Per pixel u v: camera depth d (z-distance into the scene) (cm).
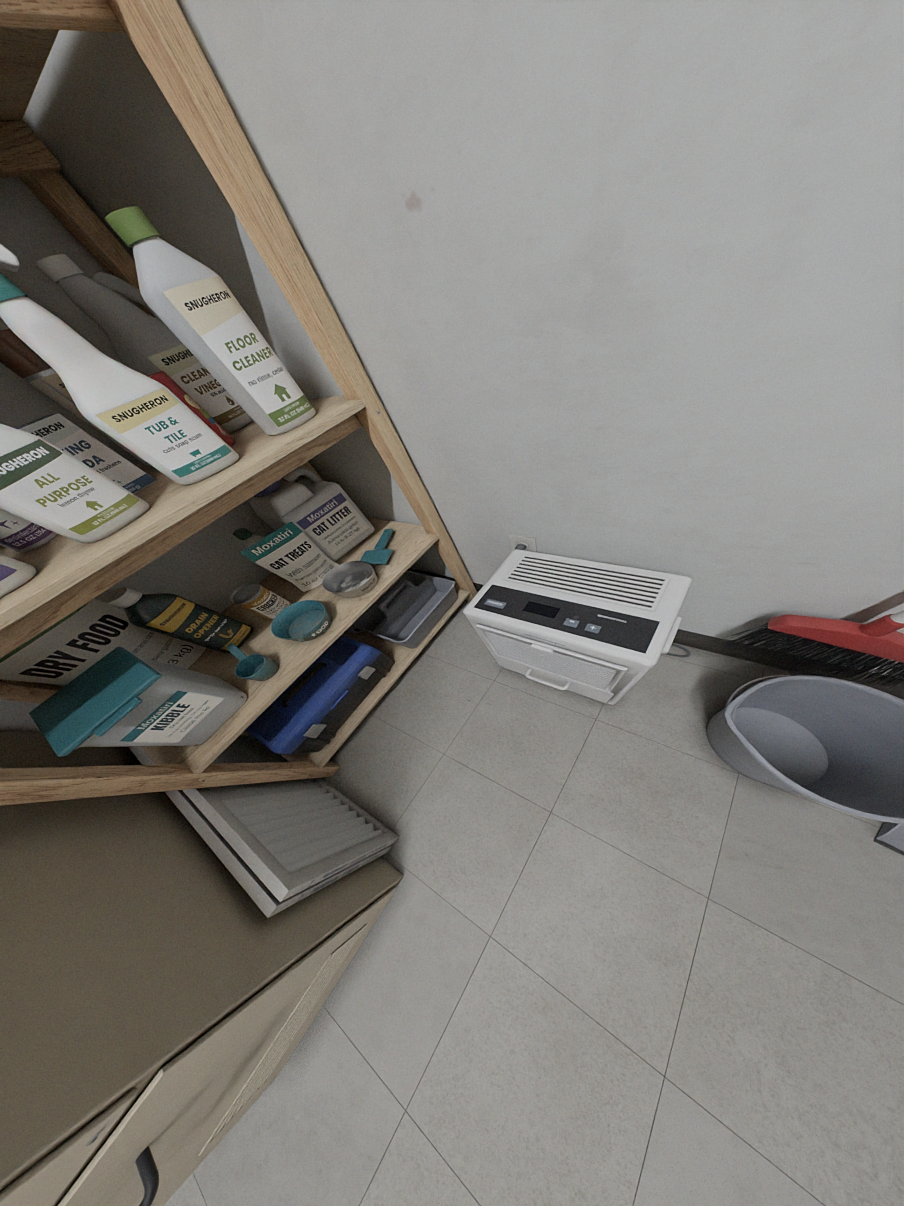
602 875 65.6
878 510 40.1
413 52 24.5
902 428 32.4
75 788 42.8
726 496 46.6
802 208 23.8
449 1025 57.7
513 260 32.9
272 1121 55.5
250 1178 52.4
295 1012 49.9
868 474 37.1
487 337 40.5
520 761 83.0
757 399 35.0
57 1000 29.5
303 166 33.0
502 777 81.6
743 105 21.3
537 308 35.7
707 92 21.4
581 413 44.4
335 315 44.5
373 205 33.5
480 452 58.5
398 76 25.8
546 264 32.2
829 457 37.1
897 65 18.5
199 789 61.0
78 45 31.8
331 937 50.1
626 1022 53.5
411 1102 53.4
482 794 80.2
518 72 23.5
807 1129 44.4
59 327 30.9
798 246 25.3
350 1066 57.4
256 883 48.2
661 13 19.8
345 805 82.5
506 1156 48.4
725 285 28.6
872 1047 47.1
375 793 86.3
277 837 58.8
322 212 35.9
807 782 67.1
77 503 35.5
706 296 29.7
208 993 35.1
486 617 60.0
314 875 52.1
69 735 43.7
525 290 34.7
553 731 85.8
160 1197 38.6
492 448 56.5
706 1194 43.2
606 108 23.4
